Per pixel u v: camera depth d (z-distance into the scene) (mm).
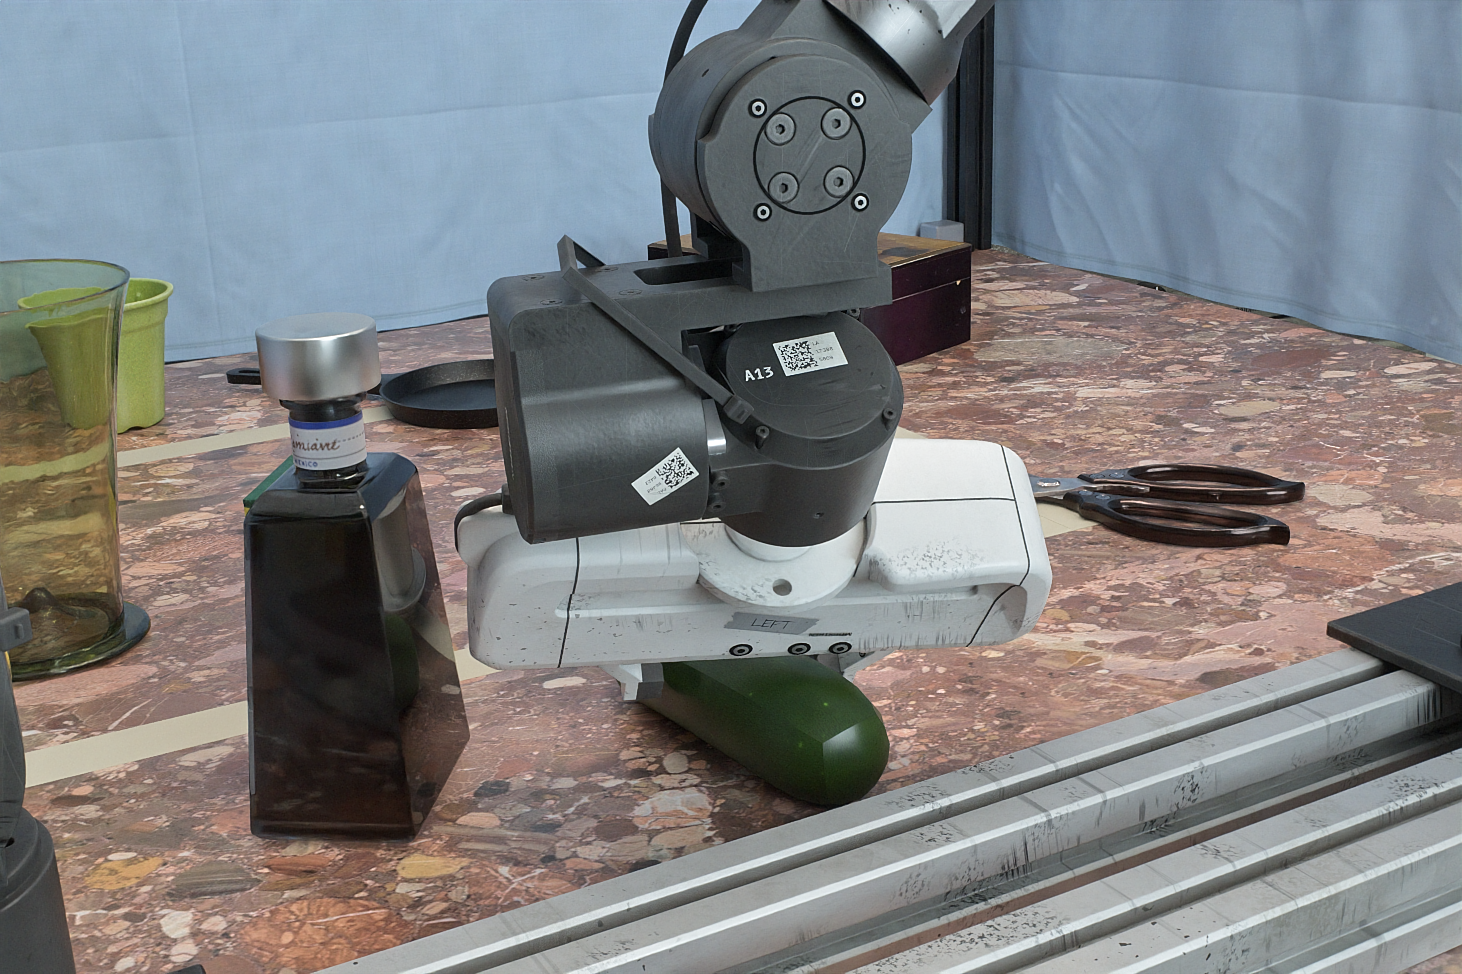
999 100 1569
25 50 1200
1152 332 1282
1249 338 1255
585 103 1410
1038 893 551
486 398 1167
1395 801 544
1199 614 789
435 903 583
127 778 675
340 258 1344
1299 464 984
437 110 1345
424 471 1027
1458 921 533
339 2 1289
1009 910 547
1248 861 516
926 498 584
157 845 626
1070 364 1205
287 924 574
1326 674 632
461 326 1375
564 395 484
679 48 535
